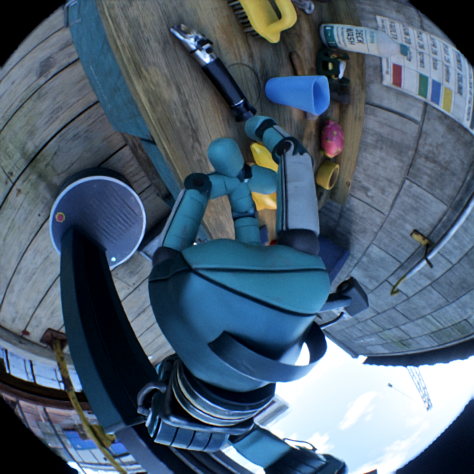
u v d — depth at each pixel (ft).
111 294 1.798
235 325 0.176
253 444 0.528
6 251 1.329
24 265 1.782
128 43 0.296
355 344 6.288
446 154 0.809
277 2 0.270
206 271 0.179
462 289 1.077
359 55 0.814
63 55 0.702
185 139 0.720
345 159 1.935
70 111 1.525
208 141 0.805
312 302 0.190
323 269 0.218
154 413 0.249
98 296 1.506
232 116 0.806
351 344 6.678
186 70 0.519
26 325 1.860
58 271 2.536
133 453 0.327
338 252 2.601
